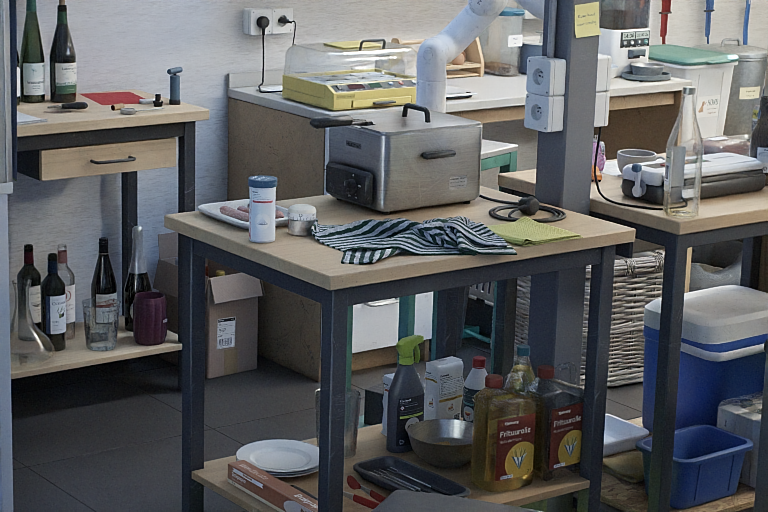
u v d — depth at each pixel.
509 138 7.004
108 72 5.910
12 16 4.466
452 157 4.314
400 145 4.213
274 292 6.114
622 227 4.198
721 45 7.210
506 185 4.749
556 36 4.354
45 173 5.375
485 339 6.403
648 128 6.844
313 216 4.019
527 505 4.647
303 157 5.884
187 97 6.107
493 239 3.987
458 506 3.400
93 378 5.937
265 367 6.106
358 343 6.008
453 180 4.330
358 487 4.190
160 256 6.101
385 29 6.543
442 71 4.879
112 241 6.047
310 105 5.879
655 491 4.451
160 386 5.877
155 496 4.951
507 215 4.285
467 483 4.270
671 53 6.923
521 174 4.770
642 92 6.529
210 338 5.935
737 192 4.588
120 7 5.888
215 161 6.225
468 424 4.462
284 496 4.040
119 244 6.066
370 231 4.028
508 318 4.834
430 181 4.288
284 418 5.608
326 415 3.810
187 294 4.205
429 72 4.871
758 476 4.385
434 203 4.313
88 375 5.966
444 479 4.208
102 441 5.360
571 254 4.130
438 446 4.302
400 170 4.228
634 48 6.705
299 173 5.913
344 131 4.300
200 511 4.335
